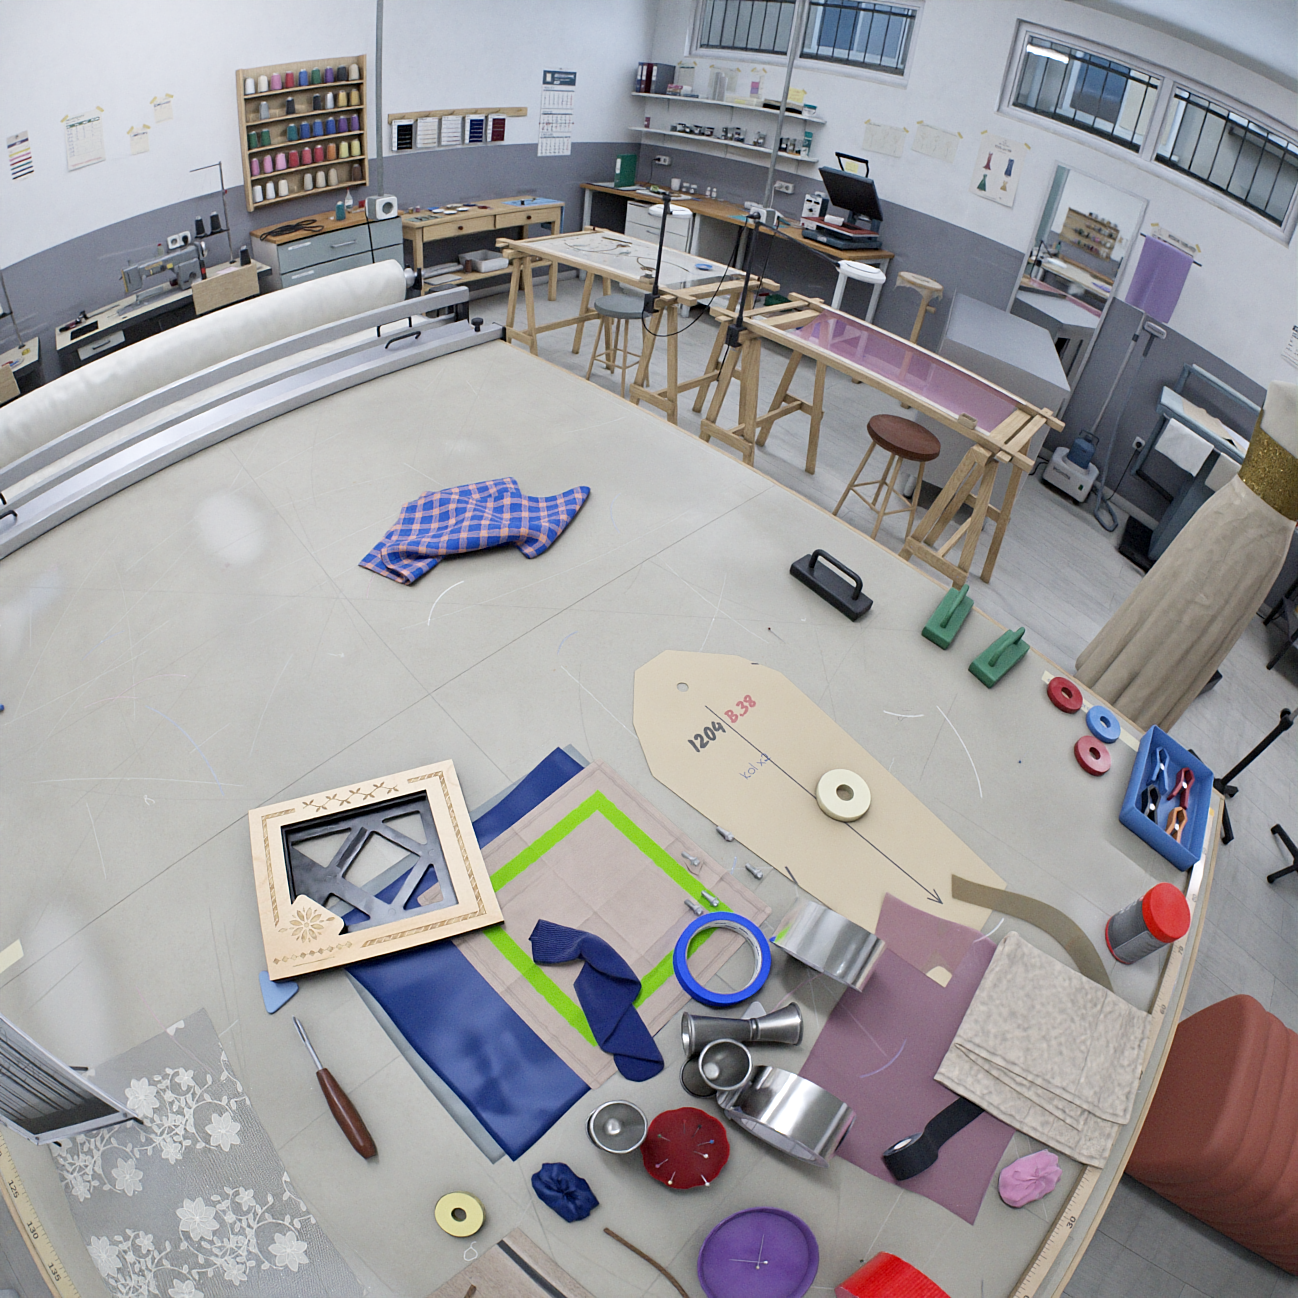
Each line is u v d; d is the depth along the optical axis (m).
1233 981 1.378
